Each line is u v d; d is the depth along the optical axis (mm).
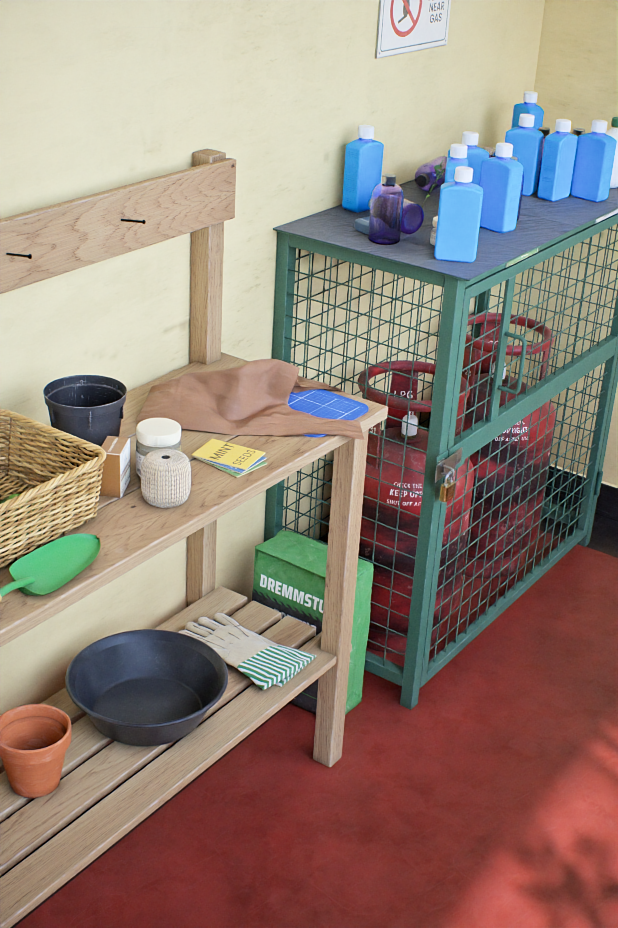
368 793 2587
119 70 2094
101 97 2079
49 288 2114
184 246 2371
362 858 2424
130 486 2008
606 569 3421
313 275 2750
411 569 2885
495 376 2672
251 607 2666
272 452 2141
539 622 3177
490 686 2931
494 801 2586
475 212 2395
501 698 2892
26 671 2365
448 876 2394
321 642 2538
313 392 2363
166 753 2241
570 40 3266
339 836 2474
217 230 2359
